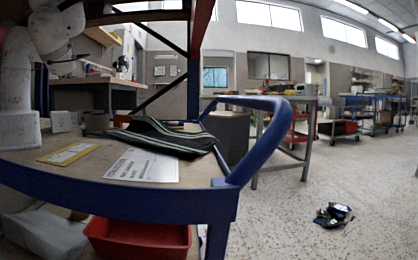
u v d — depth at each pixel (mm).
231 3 4725
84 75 1725
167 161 288
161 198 176
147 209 176
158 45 4771
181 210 176
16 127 258
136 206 176
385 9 3041
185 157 303
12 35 252
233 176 186
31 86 956
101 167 246
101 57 2119
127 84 1458
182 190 175
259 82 4807
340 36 4841
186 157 299
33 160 226
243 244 699
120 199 176
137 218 177
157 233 630
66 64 335
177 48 952
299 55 4777
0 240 308
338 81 4803
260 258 579
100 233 526
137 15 751
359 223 559
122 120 585
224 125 1761
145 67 4792
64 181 176
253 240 717
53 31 259
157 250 430
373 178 954
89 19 739
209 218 177
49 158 243
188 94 926
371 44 4742
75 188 176
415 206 349
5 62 252
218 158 290
